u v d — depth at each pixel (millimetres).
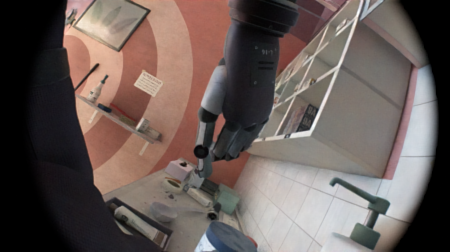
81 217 58
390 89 334
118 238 68
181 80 1523
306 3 1760
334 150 304
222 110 179
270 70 172
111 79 1468
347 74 328
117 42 1509
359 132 313
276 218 579
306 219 441
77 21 1491
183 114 1485
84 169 96
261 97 176
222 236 322
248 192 1001
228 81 166
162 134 1447
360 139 312
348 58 333
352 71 330
